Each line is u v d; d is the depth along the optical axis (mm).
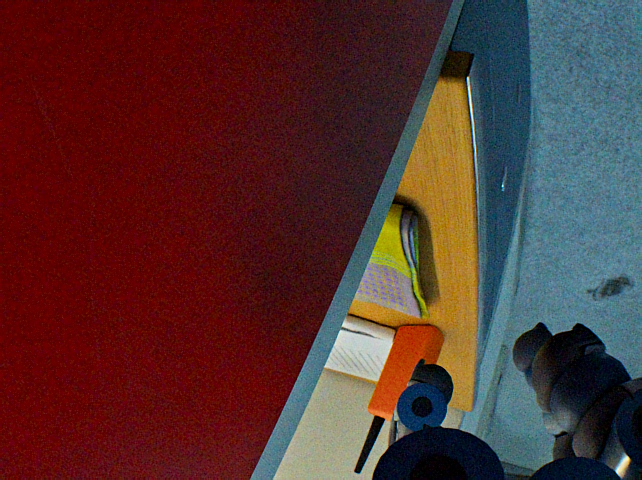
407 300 441
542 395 111
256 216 109
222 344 109
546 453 4094
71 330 72
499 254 712
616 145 1023
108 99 67
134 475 92
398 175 198
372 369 759
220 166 95
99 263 74
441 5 205
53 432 72
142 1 66
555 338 112
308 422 872
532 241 1584
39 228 63
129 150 74
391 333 569
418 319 521
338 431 842
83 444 79
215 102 88
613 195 1180
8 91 53
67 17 56
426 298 467
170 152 82
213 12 81
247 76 94
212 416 112
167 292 90
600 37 786
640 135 944
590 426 90
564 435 184
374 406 511
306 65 112
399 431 187
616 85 869
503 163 559
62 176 64
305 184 125
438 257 390
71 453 76
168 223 86
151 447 95
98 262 74
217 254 100
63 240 67
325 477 806
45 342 68
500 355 2431
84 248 71
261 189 109
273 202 114
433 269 411
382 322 575
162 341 92
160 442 97
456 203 317
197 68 82
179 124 82
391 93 165
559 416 103
